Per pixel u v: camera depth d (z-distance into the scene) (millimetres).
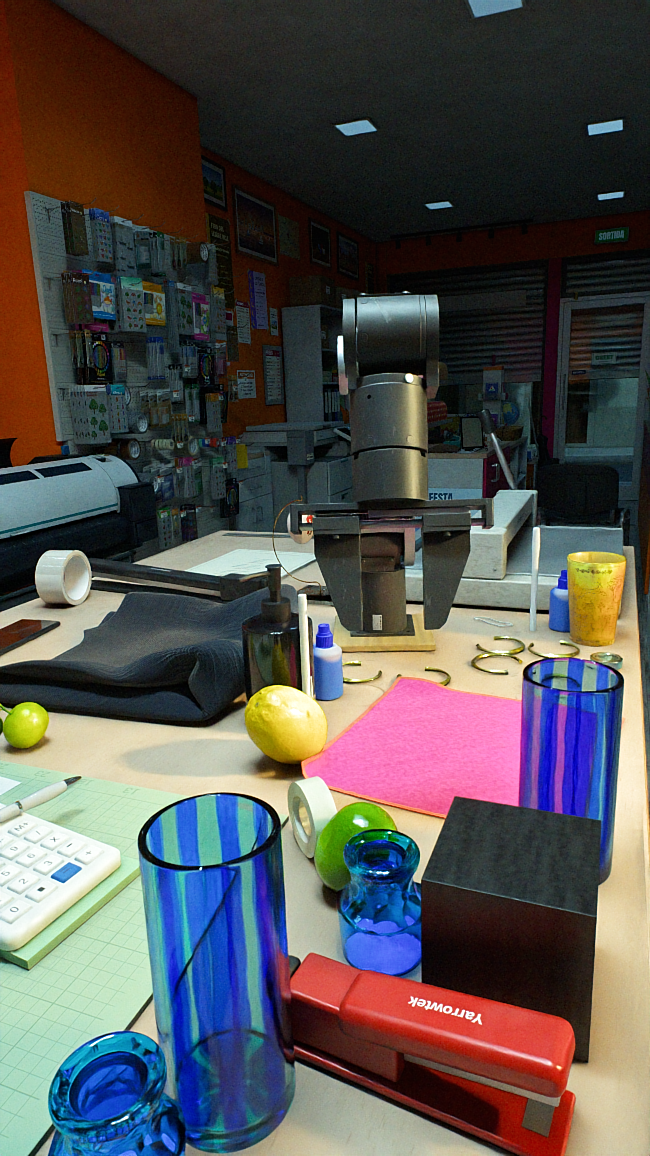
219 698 788
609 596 954
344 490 5592
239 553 1598
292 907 505
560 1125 345
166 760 715
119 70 3516
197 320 3992
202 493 4166
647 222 7356
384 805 623
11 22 2910
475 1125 346
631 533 6357
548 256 7752
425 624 535
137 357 3717
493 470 4595
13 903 478
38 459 3170
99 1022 413
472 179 5969
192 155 4125
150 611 1072
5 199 3090
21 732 729
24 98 2989
